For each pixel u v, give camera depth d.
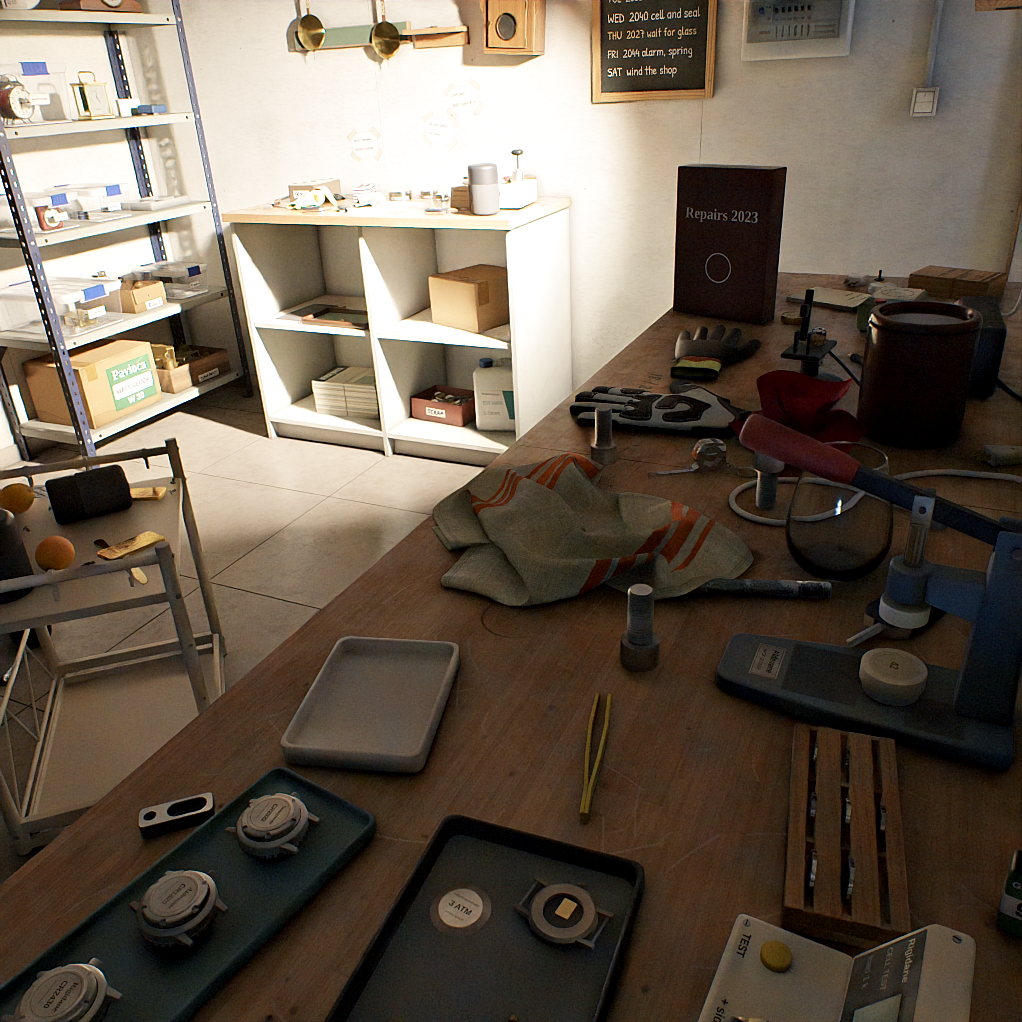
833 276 1.834
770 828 0.532
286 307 3.494
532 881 0.501
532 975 0.449
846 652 0.658
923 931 0.393
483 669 0.687
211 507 2.997
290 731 0.609
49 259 3.454
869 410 1.039
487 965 0.455
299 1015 0.440
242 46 3.400
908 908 0.457
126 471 3.316
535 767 0.588
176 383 3.675
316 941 0.478
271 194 3.635
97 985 0.433
